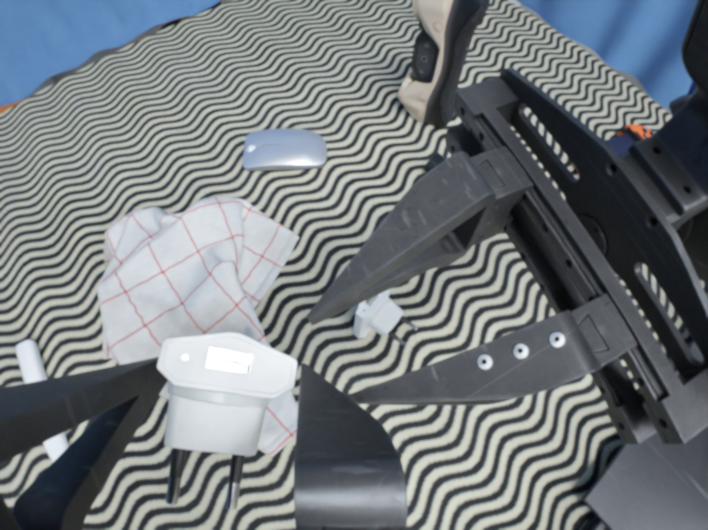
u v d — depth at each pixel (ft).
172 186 1.602
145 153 1.678
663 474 1.079
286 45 2.045
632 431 0.408
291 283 1.430
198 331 1.287
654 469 1.087
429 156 1.725
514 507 1.118
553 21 2.243
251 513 1.090
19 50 1.694
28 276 1.392
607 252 0.461
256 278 1.424
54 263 1.423
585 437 1.216
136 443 1.159
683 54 0.314
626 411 0.418
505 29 2.218
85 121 1.762
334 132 1.765
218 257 1.383
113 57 1.984
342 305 0.478
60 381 0.324
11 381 1.210
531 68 2.057
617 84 2.056
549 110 0.459
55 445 1.081
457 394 0.376
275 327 1.355
